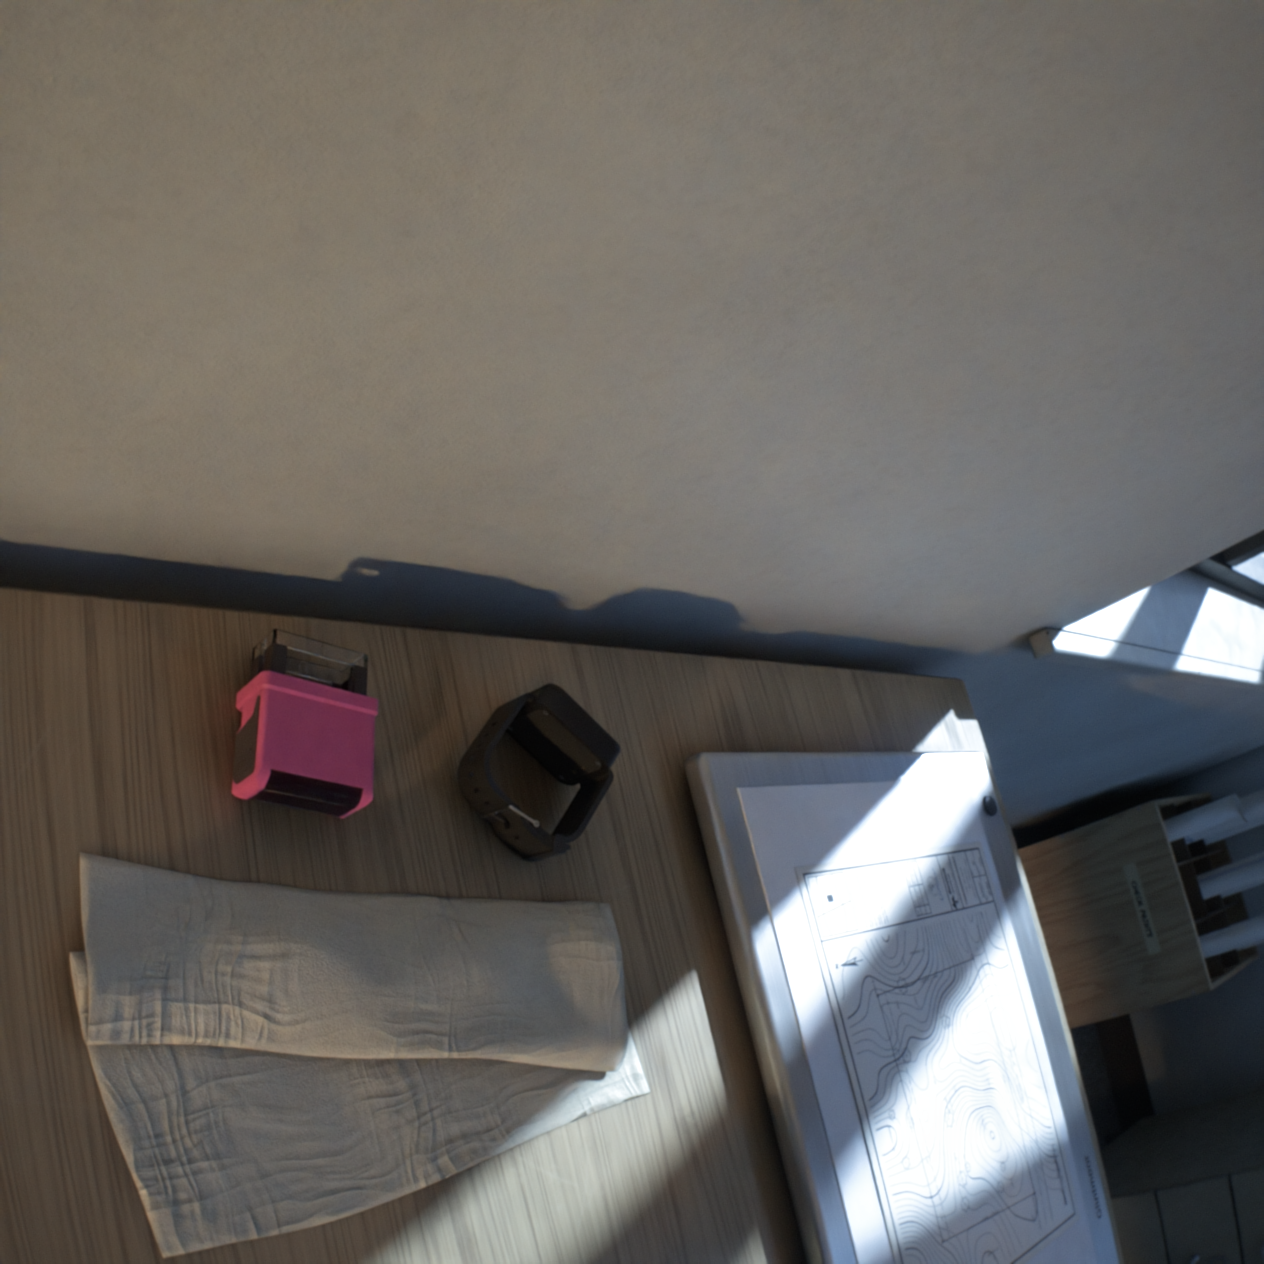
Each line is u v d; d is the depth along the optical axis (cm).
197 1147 35.3
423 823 48.1
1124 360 47.2
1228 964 220.8
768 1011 54.4
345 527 46.4
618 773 57.3
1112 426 53.7
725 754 60.5
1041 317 42.4
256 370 35.0
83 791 38.3
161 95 23.7
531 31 24.9
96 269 28.6
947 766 76.0
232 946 38.8
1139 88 30.2
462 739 51.5
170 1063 36.1
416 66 25.1
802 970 57.1
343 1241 37.3
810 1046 55.1
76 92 22.7
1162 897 210.1
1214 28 27.6
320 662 47.9
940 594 73.0
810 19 26.1
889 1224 53.2
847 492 54.5
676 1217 47.6
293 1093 38.7
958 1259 55.5
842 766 67.3
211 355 33.6
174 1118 35.3
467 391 39.1
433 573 52.6
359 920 43.0
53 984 34.5
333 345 34.8
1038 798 204.1
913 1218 54.6
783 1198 52.3
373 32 23.8
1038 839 278.2
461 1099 43.3
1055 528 66.0
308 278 31.5
